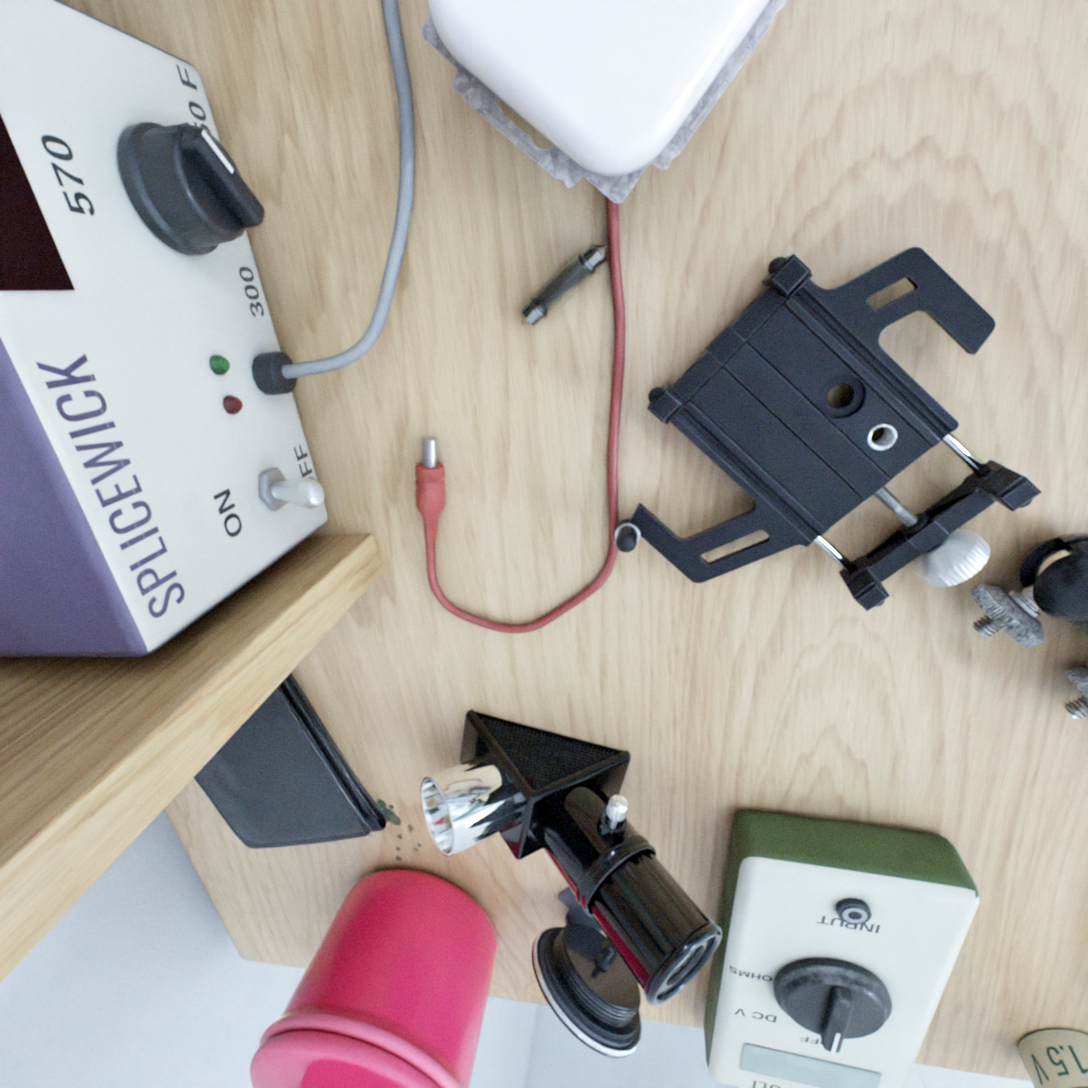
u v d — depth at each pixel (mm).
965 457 169
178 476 157
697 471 197
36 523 133
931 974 230
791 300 162
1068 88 142
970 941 258
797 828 238
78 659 167
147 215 148
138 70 152
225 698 151
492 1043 926
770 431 177
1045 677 202
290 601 184
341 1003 250
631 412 194
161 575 150
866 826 238
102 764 122
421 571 236
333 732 285
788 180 160
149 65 155
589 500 209
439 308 192
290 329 206
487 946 301
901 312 157
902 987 236
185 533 159
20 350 120
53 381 126
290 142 181
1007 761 219
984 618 187
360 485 226
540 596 230
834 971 234
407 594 242
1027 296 160
